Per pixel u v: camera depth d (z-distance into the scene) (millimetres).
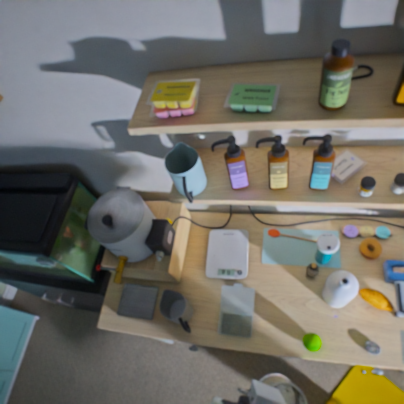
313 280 1002
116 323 1076
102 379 1710
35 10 590
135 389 1645
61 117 881
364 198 710
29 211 1034
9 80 775
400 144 760
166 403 1576
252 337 954
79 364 1783
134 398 1621
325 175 690
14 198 1087
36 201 1051
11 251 975
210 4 536
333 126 511
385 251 993
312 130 774
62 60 696
